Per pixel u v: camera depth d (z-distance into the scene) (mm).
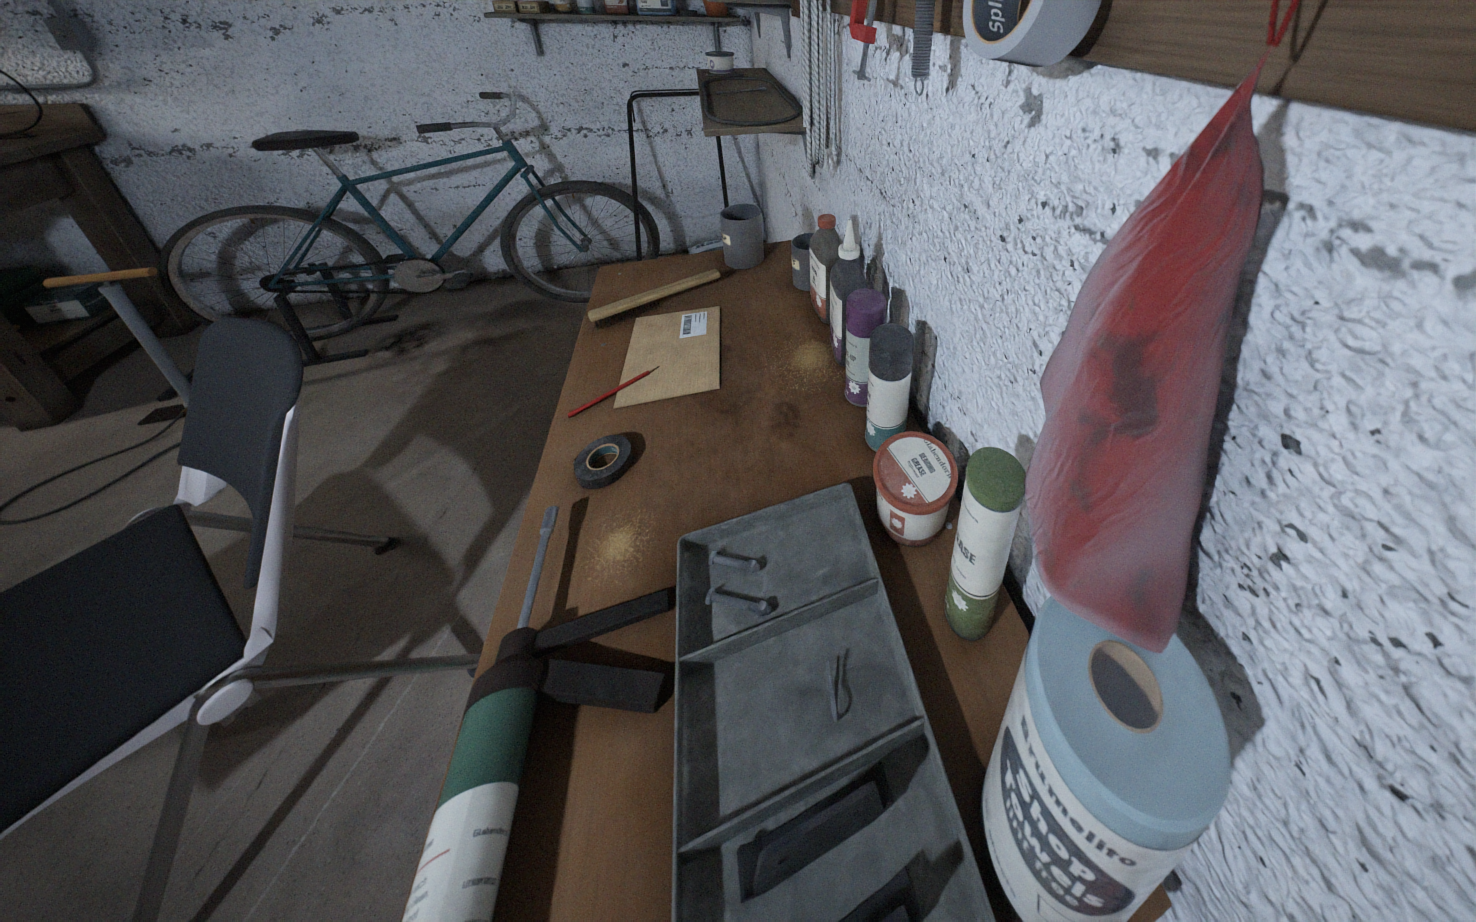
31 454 1518
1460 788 221
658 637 504
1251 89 214
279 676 775
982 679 482
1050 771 276
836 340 860
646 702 445
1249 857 328
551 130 2329
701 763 421
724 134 1186
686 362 867
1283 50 239
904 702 462
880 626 517
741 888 354
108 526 1333
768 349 912
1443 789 229
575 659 485
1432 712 229
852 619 522
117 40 1726
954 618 510
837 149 1158
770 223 2610
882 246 915
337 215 2157
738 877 368
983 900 346
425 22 2003
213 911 796
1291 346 270
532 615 517
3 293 1727
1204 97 308
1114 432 272
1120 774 253
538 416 1722
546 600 530
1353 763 264
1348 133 240
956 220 623
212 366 915
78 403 1673
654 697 449
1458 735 221
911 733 431
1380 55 205
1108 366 271
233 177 1981
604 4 2092
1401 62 199
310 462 1528
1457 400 210
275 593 773
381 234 2245
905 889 357
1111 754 260
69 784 637
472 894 332
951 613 513
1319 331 256
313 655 1098
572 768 418
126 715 676
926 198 697
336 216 2157
